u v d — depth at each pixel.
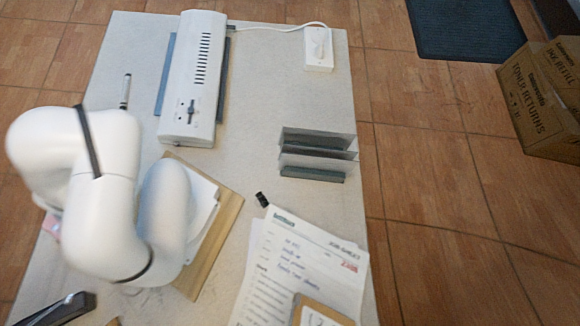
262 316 0.789
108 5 2.389
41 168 0.507
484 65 2.107
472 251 1.639
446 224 1.687
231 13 2.334
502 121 1.934
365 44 2.194
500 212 1.717
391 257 1.621
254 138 0.998
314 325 0.746
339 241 0.856
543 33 2.215
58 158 0.500
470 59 2.125
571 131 1.644
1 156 1.883
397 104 1.991
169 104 0.985
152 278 0.545
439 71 2.092
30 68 2.152
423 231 1.672
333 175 0.902
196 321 0.795
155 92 1.076
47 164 0.504
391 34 2.229
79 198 0.468
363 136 1.902
